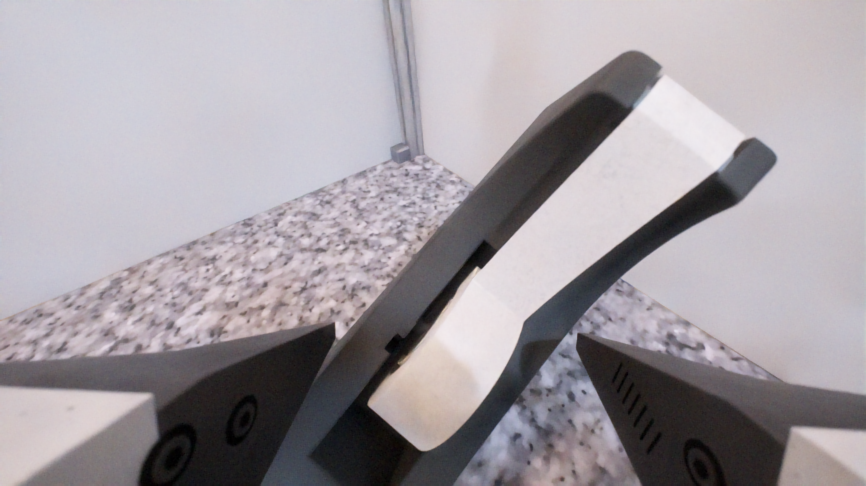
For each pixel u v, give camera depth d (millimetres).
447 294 116
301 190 336
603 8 167
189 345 216
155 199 257
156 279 261
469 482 156
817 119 126
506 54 229
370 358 93
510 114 253
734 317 189
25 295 238
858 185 126
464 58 264
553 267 77
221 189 285
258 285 252
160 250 281
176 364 52
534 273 79
